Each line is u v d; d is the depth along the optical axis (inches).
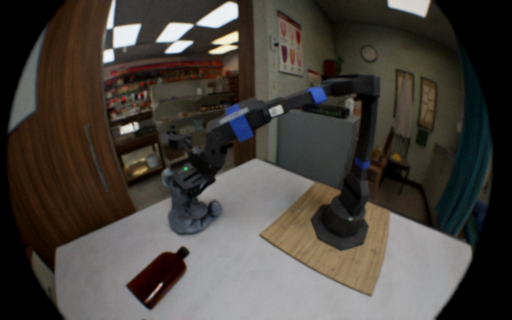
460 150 13.24
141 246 14.46
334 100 92.42
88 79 11.24
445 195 19.88
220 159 12.11
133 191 73.14
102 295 6.18
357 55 67.89
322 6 50.46
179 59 199.76
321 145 41.70
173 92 92.96
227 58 237.10
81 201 14.10
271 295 10.55
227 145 127.93
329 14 57.69
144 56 146.47
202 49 182.05
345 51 72.39
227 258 14.63
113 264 10.67
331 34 68.46
